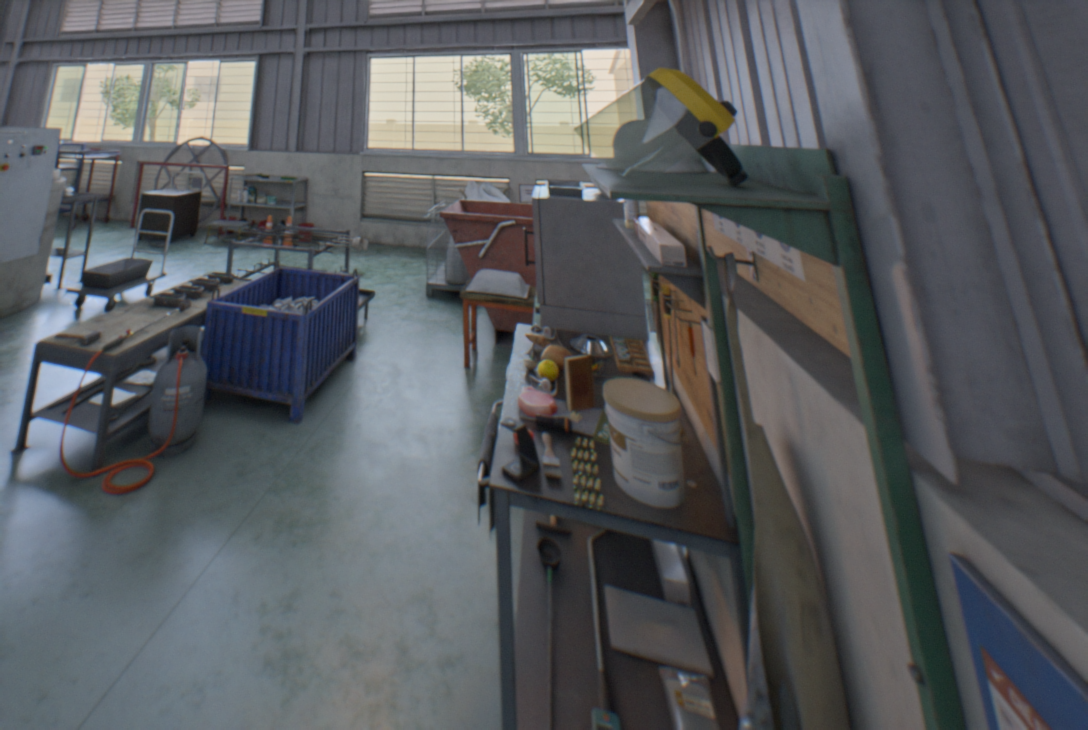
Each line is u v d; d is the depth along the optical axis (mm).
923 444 615
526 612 1725
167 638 1779
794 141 1223
